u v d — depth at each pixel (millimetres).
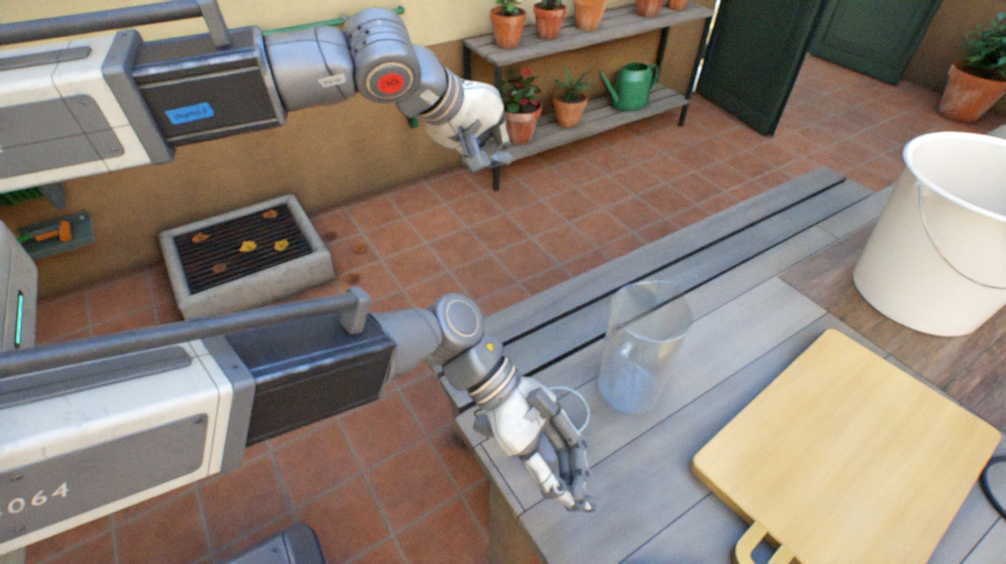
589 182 2619
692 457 769
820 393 830
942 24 3344
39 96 406
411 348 516
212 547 1364
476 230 2325
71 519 330
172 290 2020
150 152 457
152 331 348
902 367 897
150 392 342
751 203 1748
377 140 2361
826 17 3714
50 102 410
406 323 523
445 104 559
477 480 1508
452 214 2405
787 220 1685
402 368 514
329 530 1400
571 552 672
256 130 484
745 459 746
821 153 2874
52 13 1543
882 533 678
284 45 465
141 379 348
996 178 956
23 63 416
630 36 2825
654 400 838
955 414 809
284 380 408
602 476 745
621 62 2900
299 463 1532
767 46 2834
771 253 1104
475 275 2118
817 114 3208
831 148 2915
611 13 2582
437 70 541
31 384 316
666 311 978
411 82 510
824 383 844
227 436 384
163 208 2030
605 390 849
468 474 1520
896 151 2907
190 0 432
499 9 2220
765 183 2648
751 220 1681
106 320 1904
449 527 1413
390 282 2078
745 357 904
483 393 577
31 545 1358
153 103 442
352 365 458
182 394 348
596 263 2187
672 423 809
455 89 563
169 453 356
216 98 456
